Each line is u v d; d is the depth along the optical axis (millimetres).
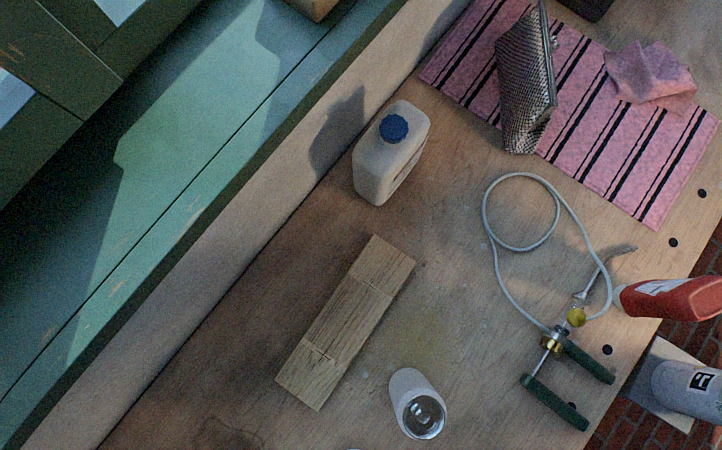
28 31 233
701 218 648
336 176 672
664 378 641
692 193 657
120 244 327
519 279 632
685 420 653
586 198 658
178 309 507
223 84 356
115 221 331
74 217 332
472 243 645
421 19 569
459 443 583
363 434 587
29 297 319
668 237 642
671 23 727
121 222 331
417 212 657
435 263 639
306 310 626
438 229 651
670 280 541
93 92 300
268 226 601
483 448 581
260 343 617
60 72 268
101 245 327
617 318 617
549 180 665
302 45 364
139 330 445
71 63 271
